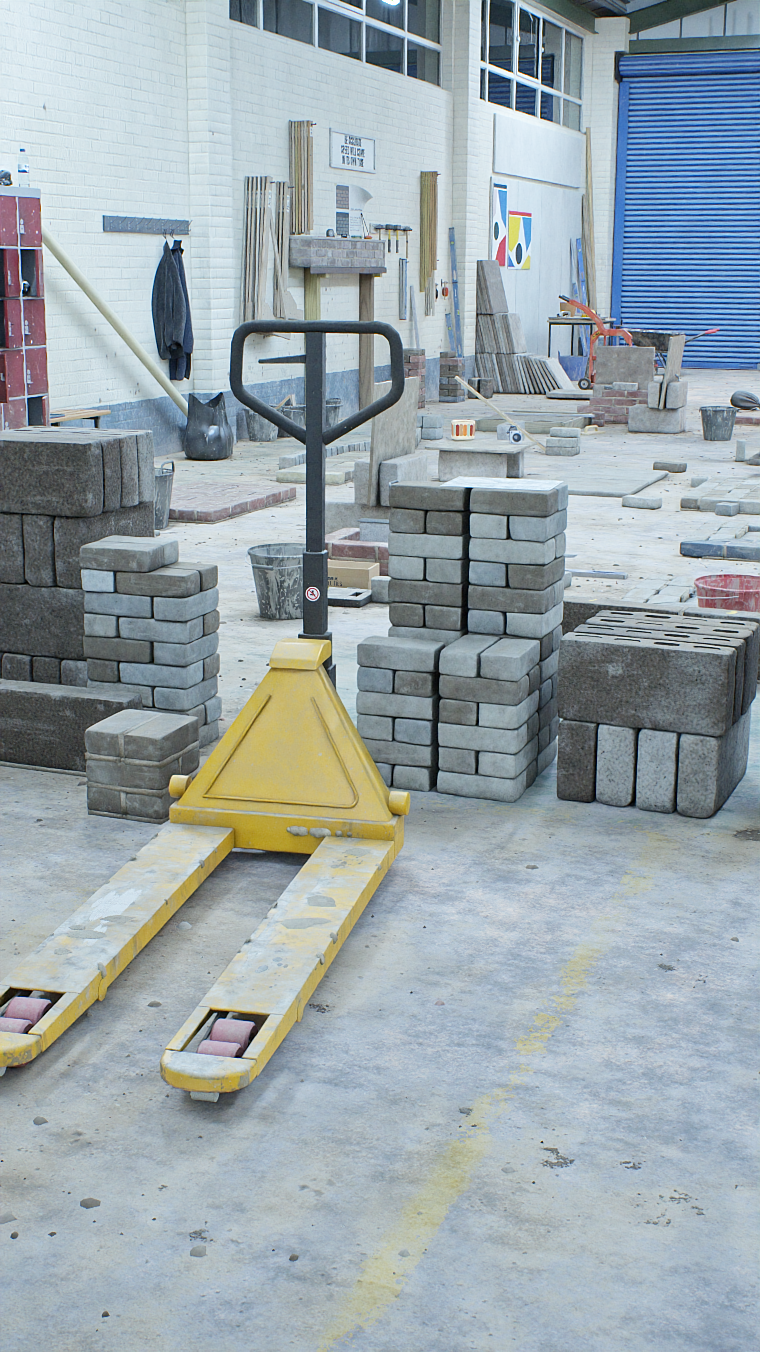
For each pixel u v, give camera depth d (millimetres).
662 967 3217
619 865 3769
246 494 9404
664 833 3985
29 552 4767
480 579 4342
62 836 3944
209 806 3772
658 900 3560
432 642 4273
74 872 3709
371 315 15269
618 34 22187
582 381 18771
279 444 12820
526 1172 2482
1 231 8752
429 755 4265
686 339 23097
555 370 18138
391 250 15947
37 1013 2845
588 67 22382
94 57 10645
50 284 10412
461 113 17228
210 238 12034
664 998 3080
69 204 10531
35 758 4450
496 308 18169
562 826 4033
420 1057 2845
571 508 9437
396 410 8054
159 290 11696
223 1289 2193
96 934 3146
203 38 11698
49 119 10227
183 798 3787
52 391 10549
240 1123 2621
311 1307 2156
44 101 10157
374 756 4323
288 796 3736
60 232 10463
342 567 6915
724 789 4164
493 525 4297
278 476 10515
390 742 4296
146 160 11392
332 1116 2645
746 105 22093
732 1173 2481
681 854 3842
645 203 22873
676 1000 3072
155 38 11351
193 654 4568
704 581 5918
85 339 10864
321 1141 2568
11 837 3935
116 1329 2108
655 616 4429
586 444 12931
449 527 4346
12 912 3477
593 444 12934
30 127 10042
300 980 2952
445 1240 2307
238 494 9402
